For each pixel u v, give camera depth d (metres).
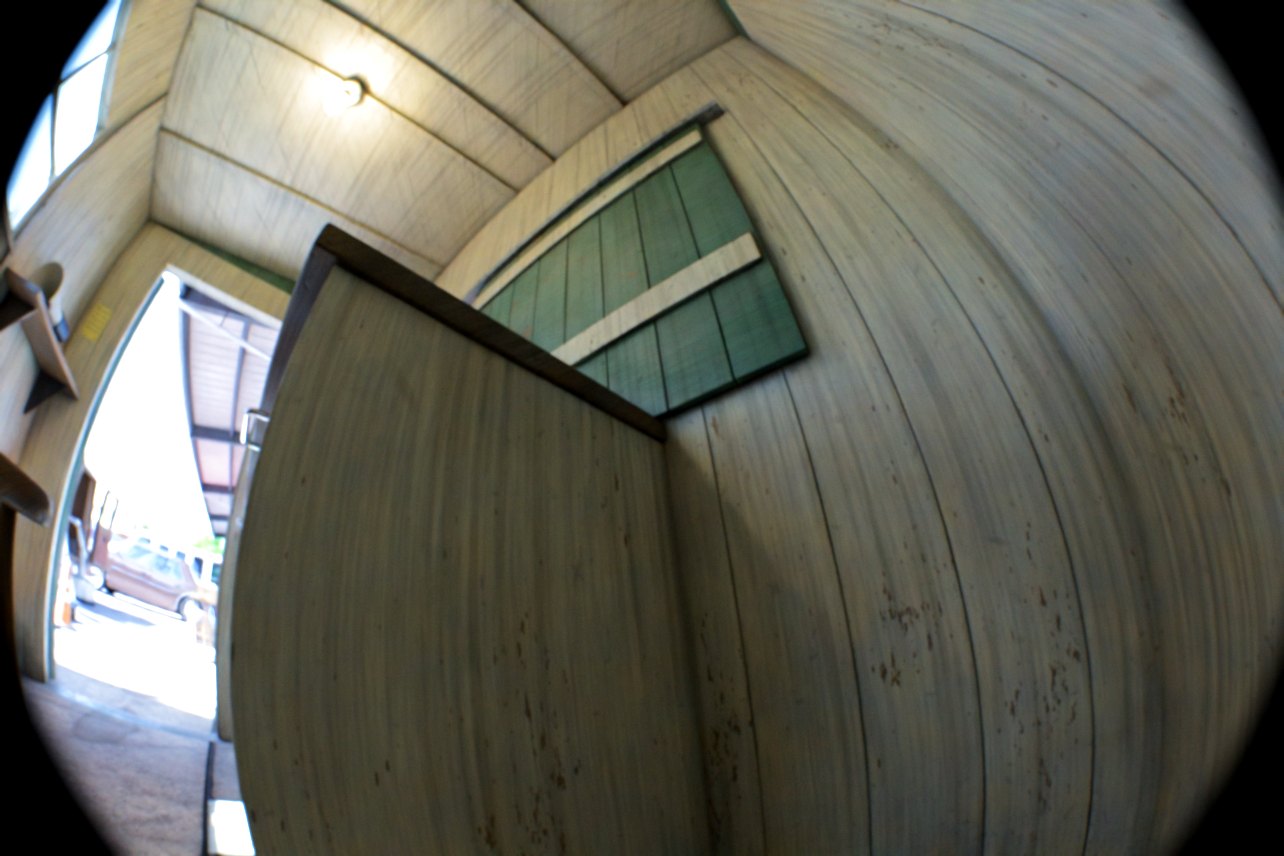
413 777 0.190
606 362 0.798
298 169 1.148
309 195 1.288
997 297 0.406
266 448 0.201
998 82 0.202
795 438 0.540
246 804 0.087
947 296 0.455
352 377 0.278
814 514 0.490
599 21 1.005
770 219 0.696
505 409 0.416
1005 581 0.318
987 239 0.429
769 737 0.412
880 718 0.346
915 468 0.428
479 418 0.383
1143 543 0.207
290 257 1.535
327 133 1.073
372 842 0.136
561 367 0.504
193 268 1.109
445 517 0.314
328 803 0.132
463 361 0.388
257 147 0.947
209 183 0.934
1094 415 0.290
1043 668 0.251
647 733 0.393
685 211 0.822
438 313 0.368
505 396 0.423
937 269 0.475
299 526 0.207
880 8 0.286
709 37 1.104
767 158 0.758
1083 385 0.305
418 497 0.299
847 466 0.484
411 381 0.328
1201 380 0.103
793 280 0.623
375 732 0.188
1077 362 0.305
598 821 0.284
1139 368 0.186
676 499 0.624
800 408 0.550
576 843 0.253
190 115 0.606
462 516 0.328
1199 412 0.110
